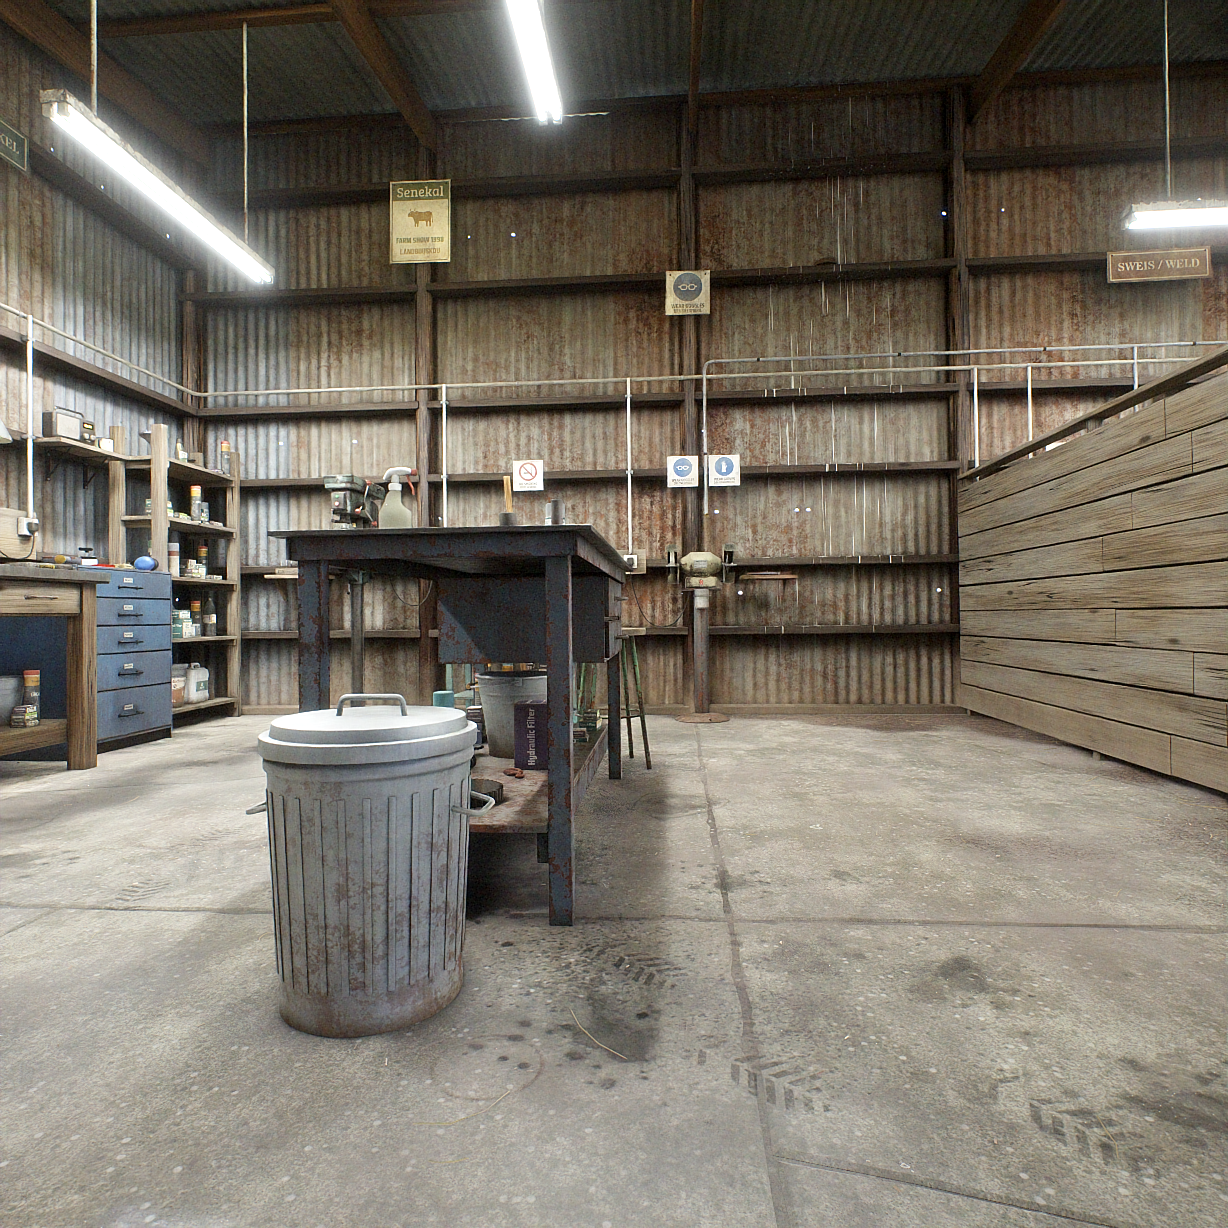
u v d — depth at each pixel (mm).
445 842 1295
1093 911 1688
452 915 1321
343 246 5441
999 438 5092
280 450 5449
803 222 5186
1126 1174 902
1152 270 4861
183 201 3650
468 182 5217
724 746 3839
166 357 5276
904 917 1667
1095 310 5049
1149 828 2320
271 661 5440
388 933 1226
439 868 1285
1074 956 1470
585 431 5301
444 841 1293
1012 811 2535
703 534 5217
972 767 3254
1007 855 2080
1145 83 5026
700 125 5253
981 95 4900
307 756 1196
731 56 4795
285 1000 1265
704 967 1442
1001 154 4945
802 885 1870
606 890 1851
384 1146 964
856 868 1989
